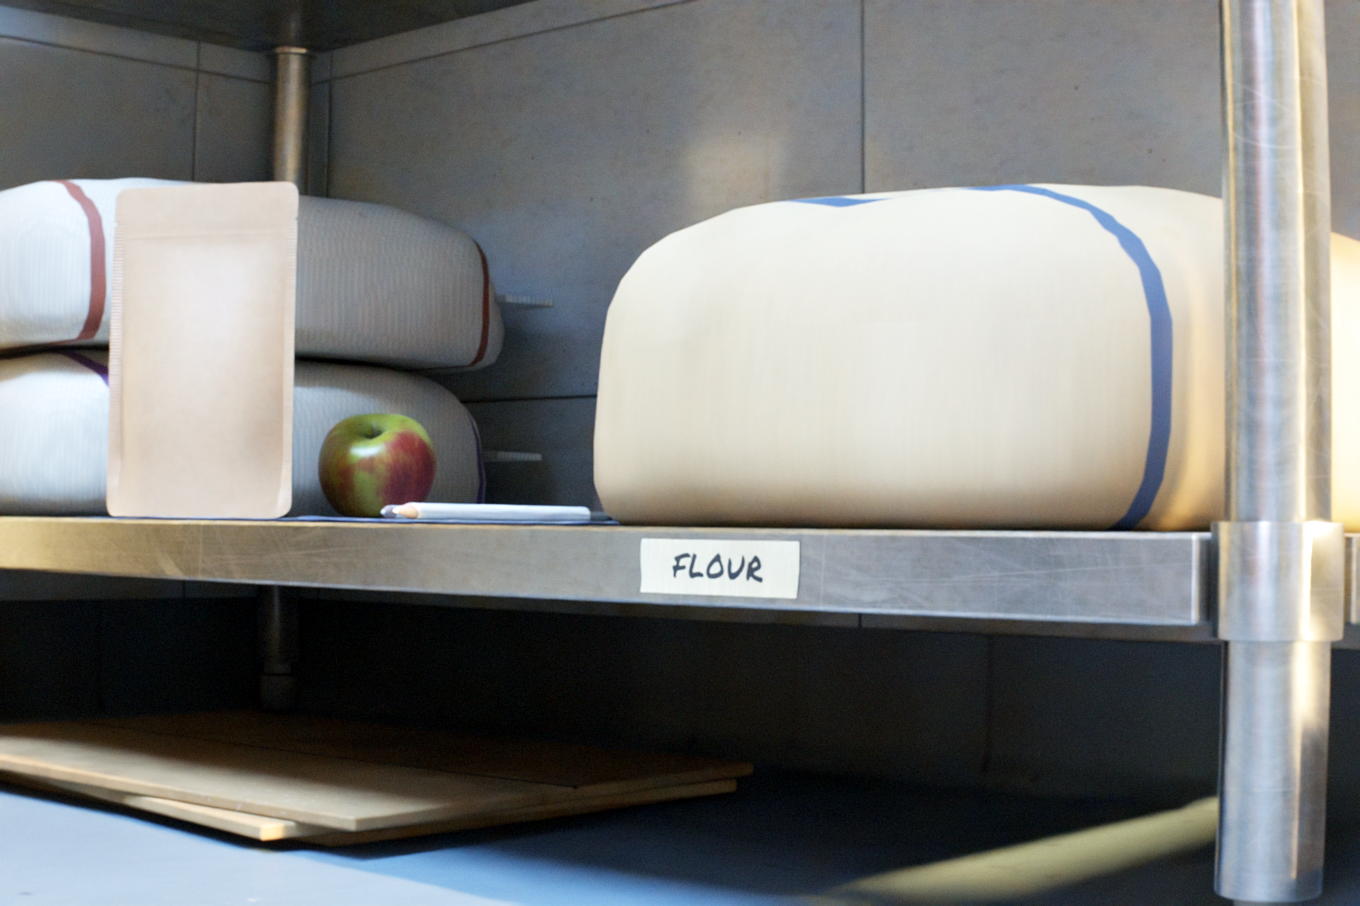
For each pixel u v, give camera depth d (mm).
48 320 1283
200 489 1195
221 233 1222
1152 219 818
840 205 896
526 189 1669
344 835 1070
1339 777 1187
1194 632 1258
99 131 1724
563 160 1641
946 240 811
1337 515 870
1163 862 1034
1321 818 682
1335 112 1198
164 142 1774
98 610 1723
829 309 834
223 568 1068
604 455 946
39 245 1280
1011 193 827
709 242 916
